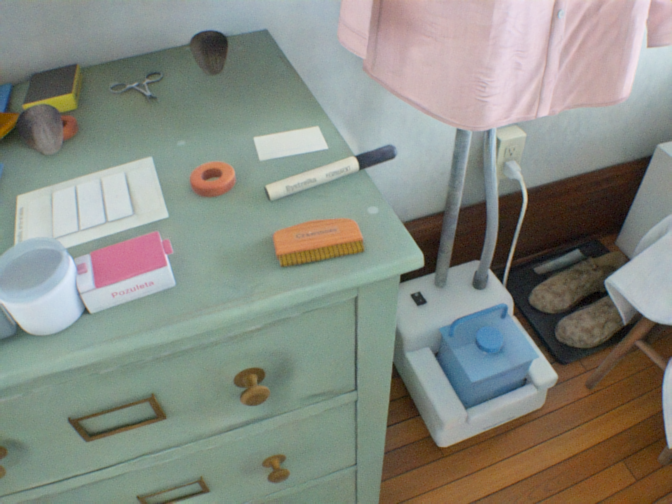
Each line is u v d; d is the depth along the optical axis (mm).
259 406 554
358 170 529
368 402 630
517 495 1065
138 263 417
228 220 492
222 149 574
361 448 717
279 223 487
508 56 593
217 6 787
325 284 435
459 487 1085
